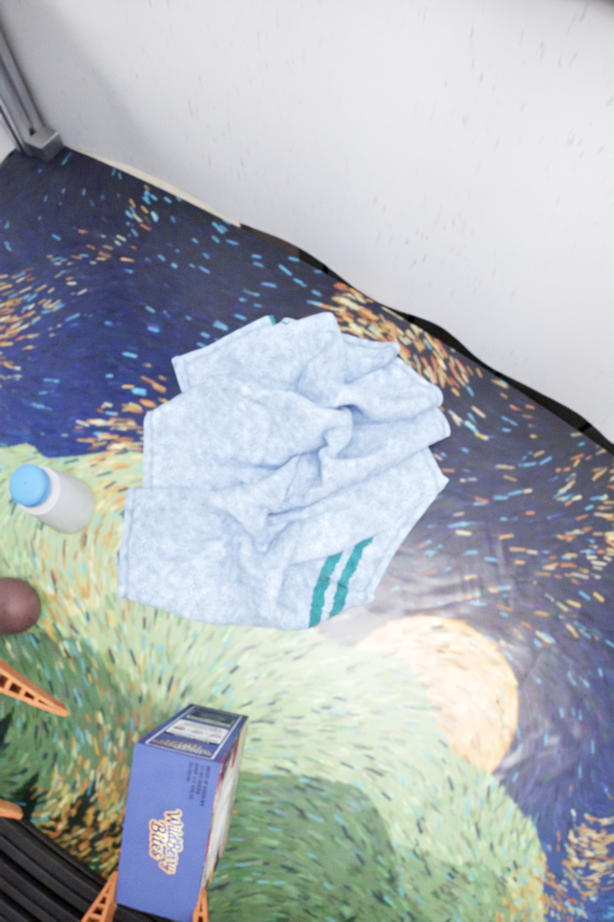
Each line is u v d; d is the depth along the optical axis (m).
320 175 0.534
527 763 0.540
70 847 0.512
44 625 0.576
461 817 0.527
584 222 0.387
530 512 0.606
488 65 0.314
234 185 0.627
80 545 0.598
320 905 0.501
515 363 0.614
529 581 0.588
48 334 0.659
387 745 0.548
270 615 0.538
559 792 0.530
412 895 0.503
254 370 0.610
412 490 0.597
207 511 0.555
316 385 0.570
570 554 0.595
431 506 0.608
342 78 0.400
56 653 0.569
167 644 0.573
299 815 0.530
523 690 0.560
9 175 0.728
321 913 0.498
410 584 0.589
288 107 0.465
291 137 0.504
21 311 0.668
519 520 0.604
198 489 0.562
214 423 0.599
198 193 0.692
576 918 0.482
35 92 0.633
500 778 0.537
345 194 0.535
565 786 0.531
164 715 0.555
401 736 0.550
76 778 0.535
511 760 0.541
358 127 0.441
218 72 0.460
